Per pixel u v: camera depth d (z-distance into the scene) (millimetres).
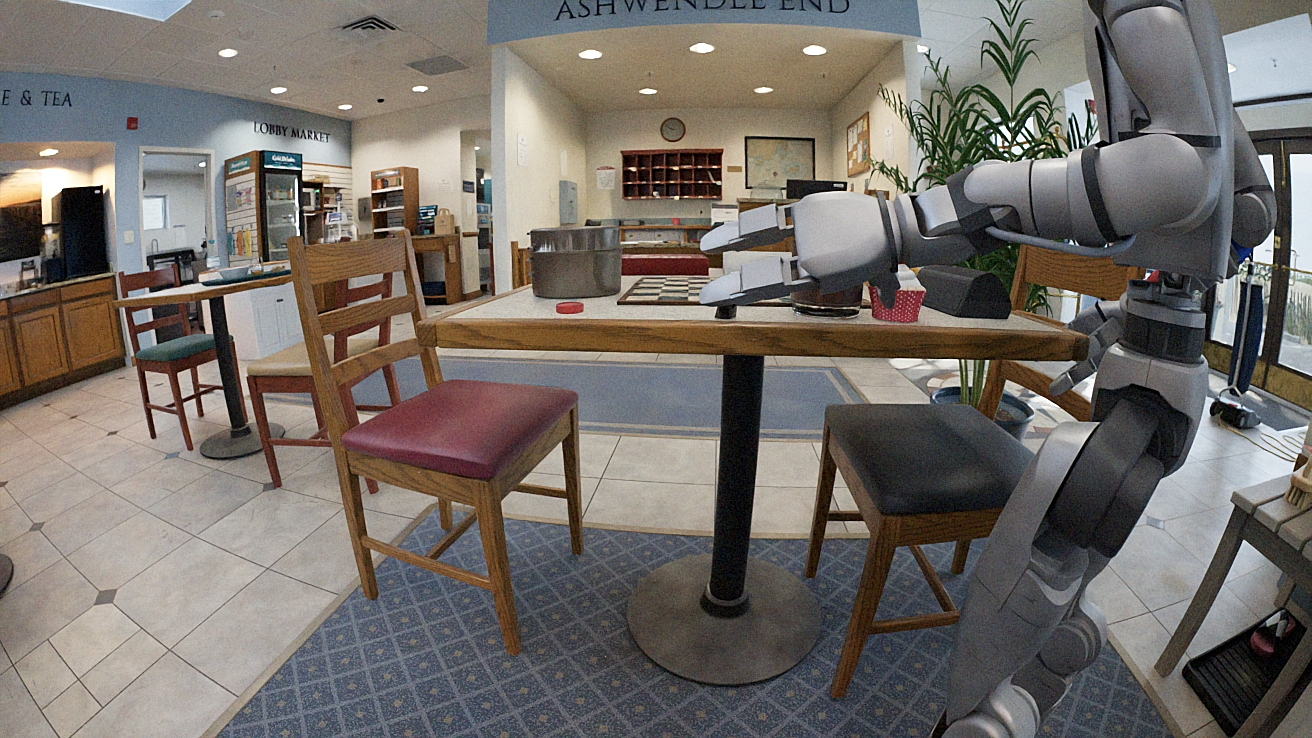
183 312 1989
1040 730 548
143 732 464
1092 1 194
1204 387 238
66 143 2187
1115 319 458
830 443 1026
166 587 893
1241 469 1092
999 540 337
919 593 1023
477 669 867
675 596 1073
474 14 3386
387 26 3529
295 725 635
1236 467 1121
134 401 2305
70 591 714
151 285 1806
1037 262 834
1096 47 241
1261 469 1022
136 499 1262
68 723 365
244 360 3410
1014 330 457
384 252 1124
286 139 4999
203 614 847
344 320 991
